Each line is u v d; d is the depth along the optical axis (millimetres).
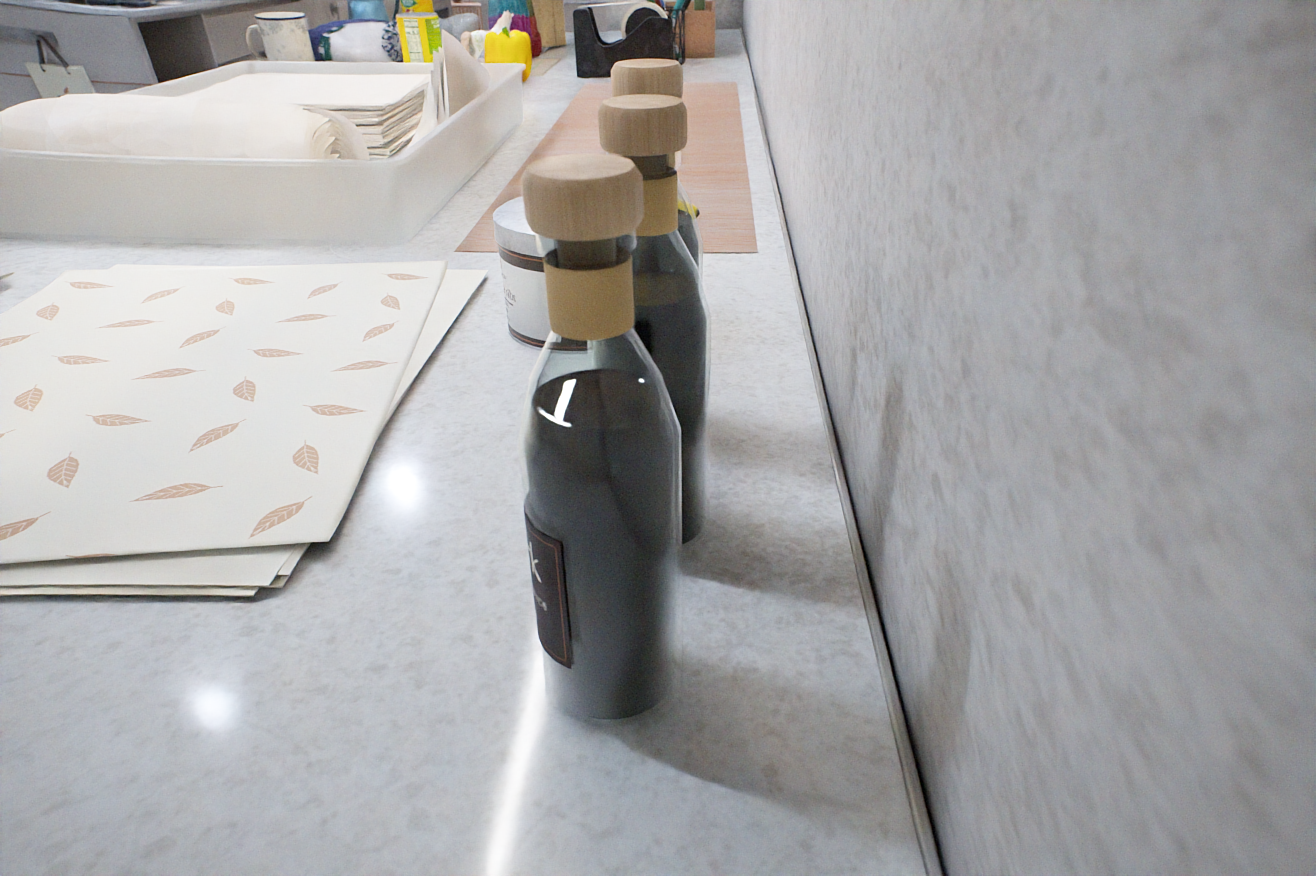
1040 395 199
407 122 1175
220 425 517
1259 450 122
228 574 398
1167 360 145
